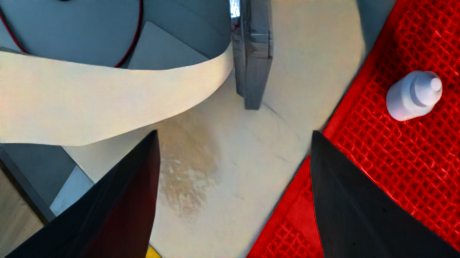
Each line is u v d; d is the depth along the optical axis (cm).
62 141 40.1
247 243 41.9
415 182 40.0
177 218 42.9
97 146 44.5
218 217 42.4
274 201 41.8
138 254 10.8
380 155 40.6
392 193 40.2
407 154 40.2
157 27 44.3
